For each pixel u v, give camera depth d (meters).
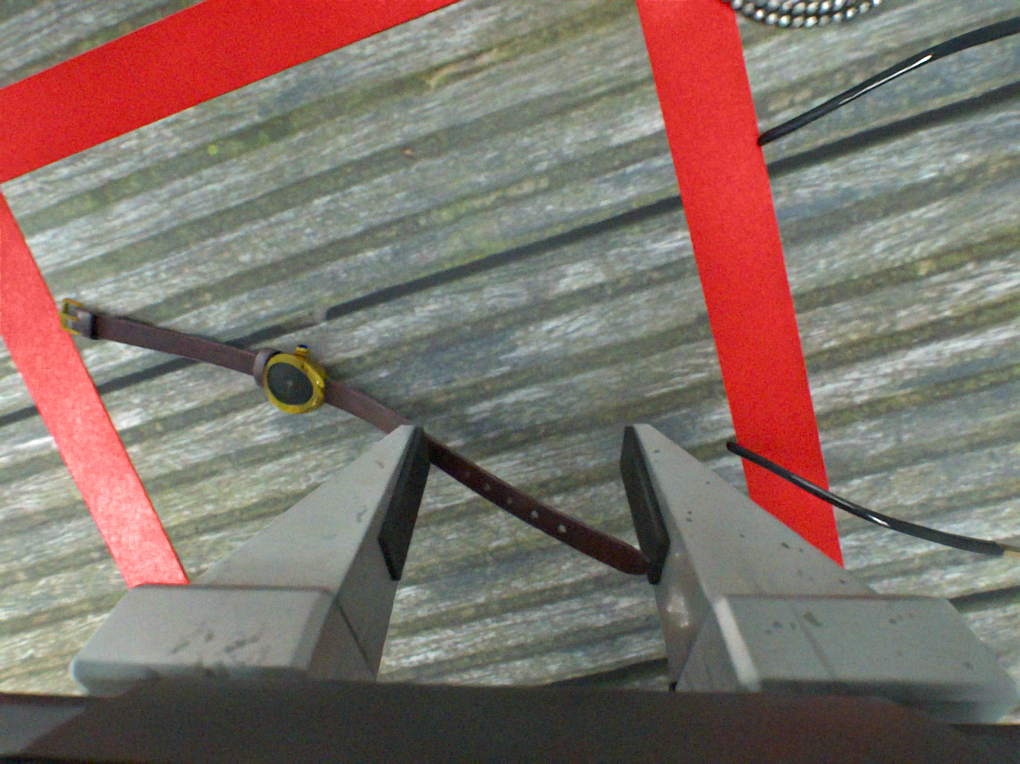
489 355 0.137
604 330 0.133
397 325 0.137
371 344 0.139
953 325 0.127
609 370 0.135
